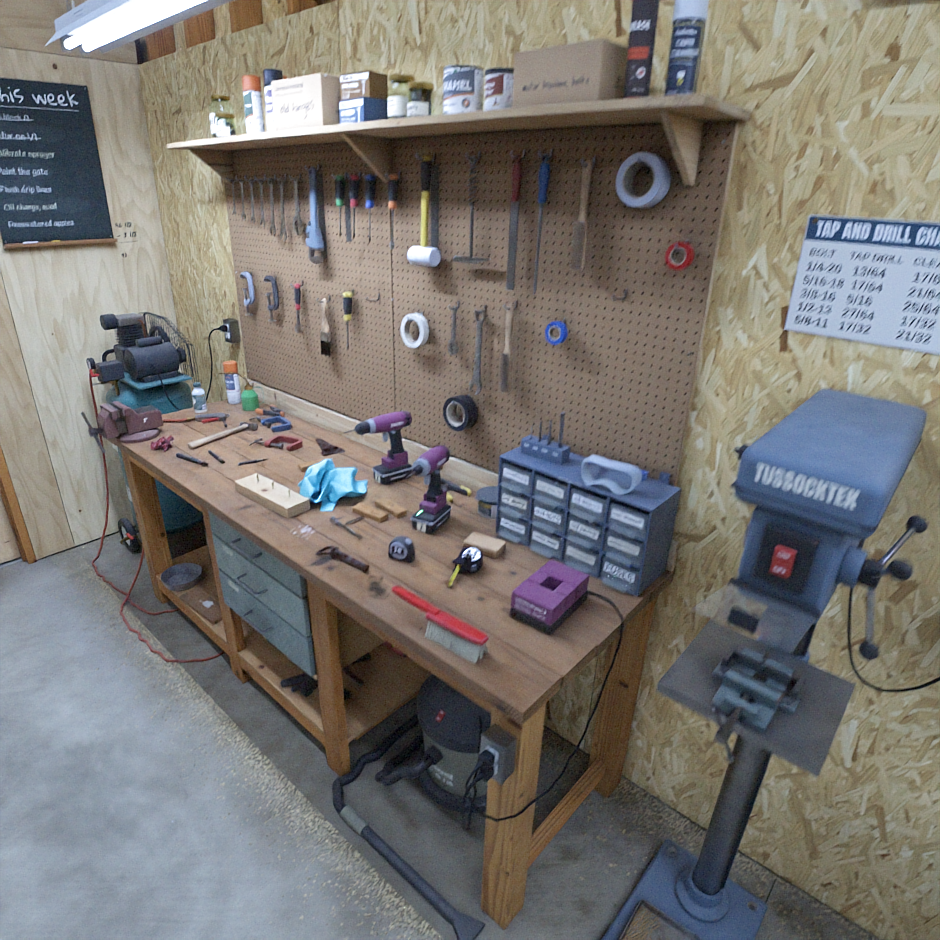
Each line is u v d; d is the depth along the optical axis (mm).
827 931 1633
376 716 2117
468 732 1794
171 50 2867
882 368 1231
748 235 1328
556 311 1694
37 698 2343
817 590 940
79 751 2126
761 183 1279
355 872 1775
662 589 1661
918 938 1525
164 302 3340
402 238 2008
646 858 1833
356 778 2063
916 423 1083
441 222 1876
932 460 1217
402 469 2174
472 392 2002
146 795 1980
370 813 1954
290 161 2282
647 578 1595
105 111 2854
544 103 1331
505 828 1474
